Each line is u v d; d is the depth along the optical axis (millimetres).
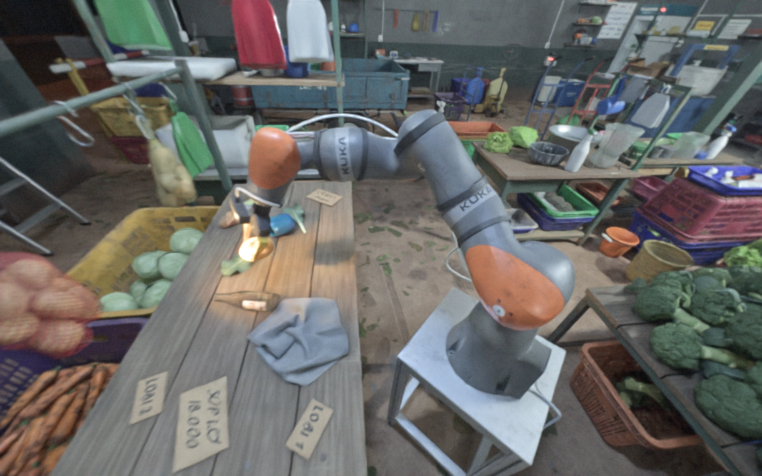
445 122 588
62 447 736
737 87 2110
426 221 2553
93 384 886
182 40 2392
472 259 590
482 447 1097
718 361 886
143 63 1115
